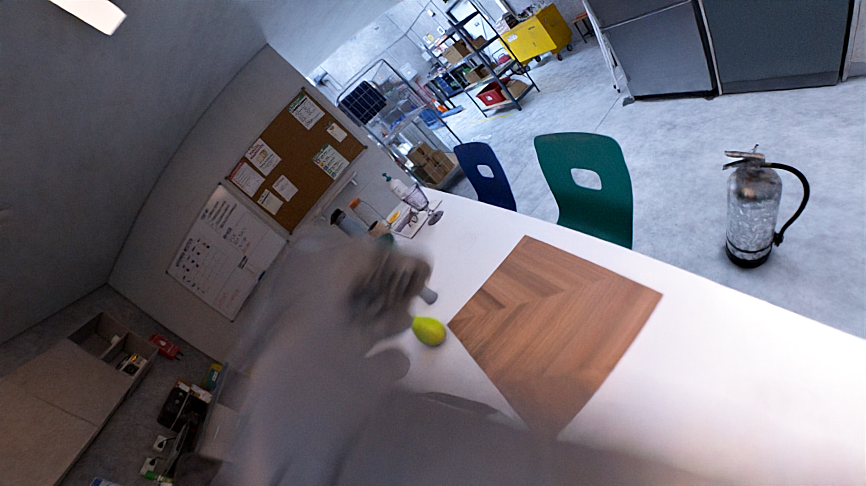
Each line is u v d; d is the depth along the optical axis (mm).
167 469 1045
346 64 6940
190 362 2086
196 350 2274
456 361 573
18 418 551
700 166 1041
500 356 502
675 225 1019
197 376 2036
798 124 668
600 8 1276
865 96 458
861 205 405
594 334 394
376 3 2897
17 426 532
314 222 2374
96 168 969
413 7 5775
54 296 1059
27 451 513
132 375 1309
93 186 1018
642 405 272
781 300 523
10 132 439
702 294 290
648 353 310
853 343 121
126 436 1075
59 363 861
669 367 274
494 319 575
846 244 414
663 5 958
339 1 2124
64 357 906
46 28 374
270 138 2091
